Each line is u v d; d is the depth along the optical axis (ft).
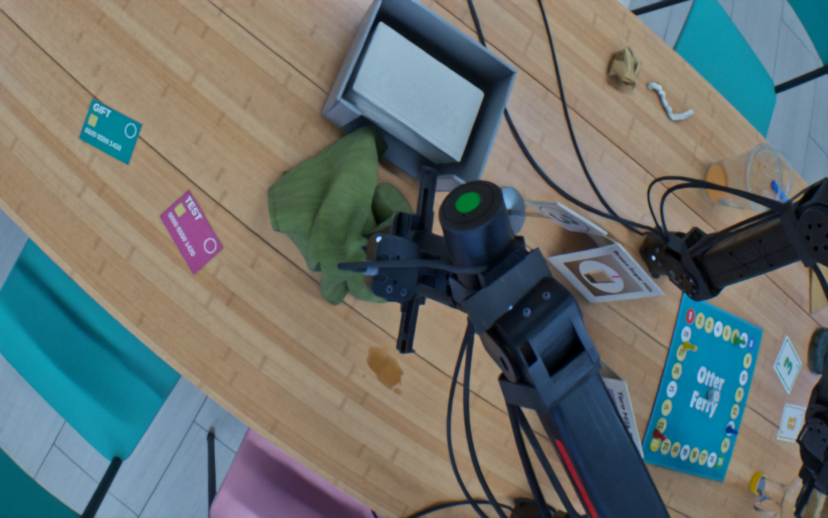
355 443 2.068
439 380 2.146
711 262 1.809
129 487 3.935
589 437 1.027
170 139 2.378
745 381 2.087
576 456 1.019
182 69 2.459
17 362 2.883
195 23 2.516
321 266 1.963
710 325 2.180
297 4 2.558
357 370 2.153
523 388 1.147
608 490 0.958
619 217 2.325
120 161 2.343
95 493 2.399
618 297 2.039
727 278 1.718
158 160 2.352
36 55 2.446
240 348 2.162
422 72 2.151
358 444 2.067
